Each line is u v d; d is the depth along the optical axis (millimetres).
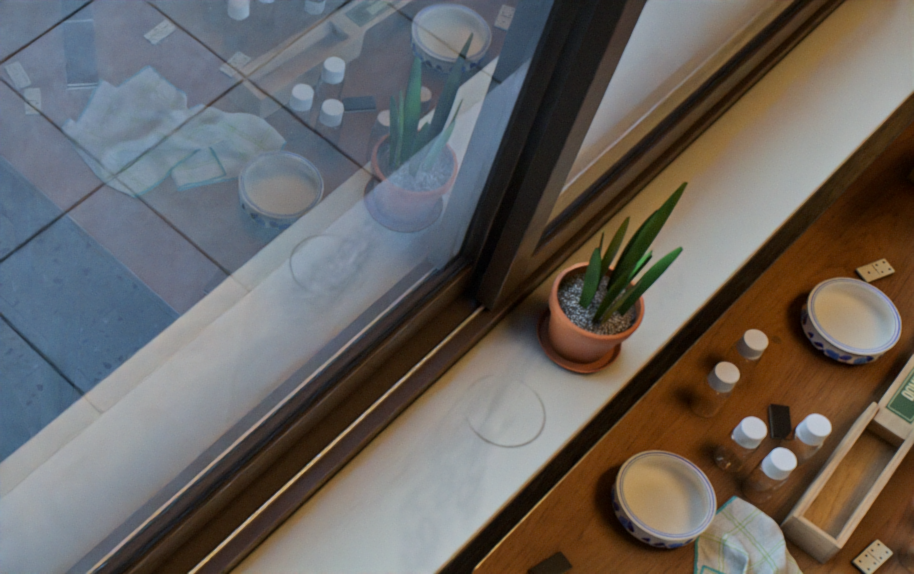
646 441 1853
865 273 1985
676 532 1773
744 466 1833
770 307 1965
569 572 1755
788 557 1757
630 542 1776
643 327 1740
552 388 1694
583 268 1685
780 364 1915
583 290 1638
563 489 1816
